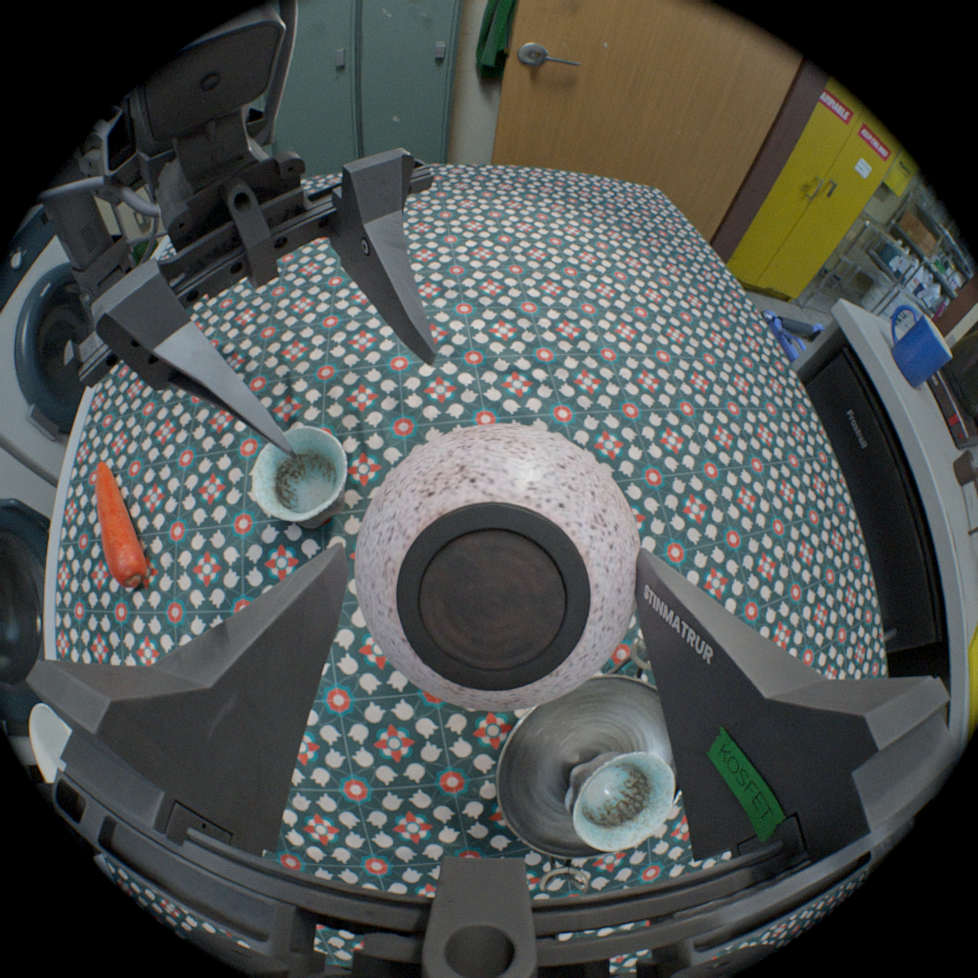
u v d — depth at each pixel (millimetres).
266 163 95
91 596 250
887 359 348
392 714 265
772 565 345
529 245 485
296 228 121
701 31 415
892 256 1526
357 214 116
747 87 568
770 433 411
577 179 609
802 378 561
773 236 1415
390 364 380
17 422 422
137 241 254
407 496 98
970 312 323
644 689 267
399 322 134
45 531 498
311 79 666
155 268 79
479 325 412
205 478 314
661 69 598
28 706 303
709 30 401
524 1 419
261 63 54
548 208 539
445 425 360
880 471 404
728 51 456
